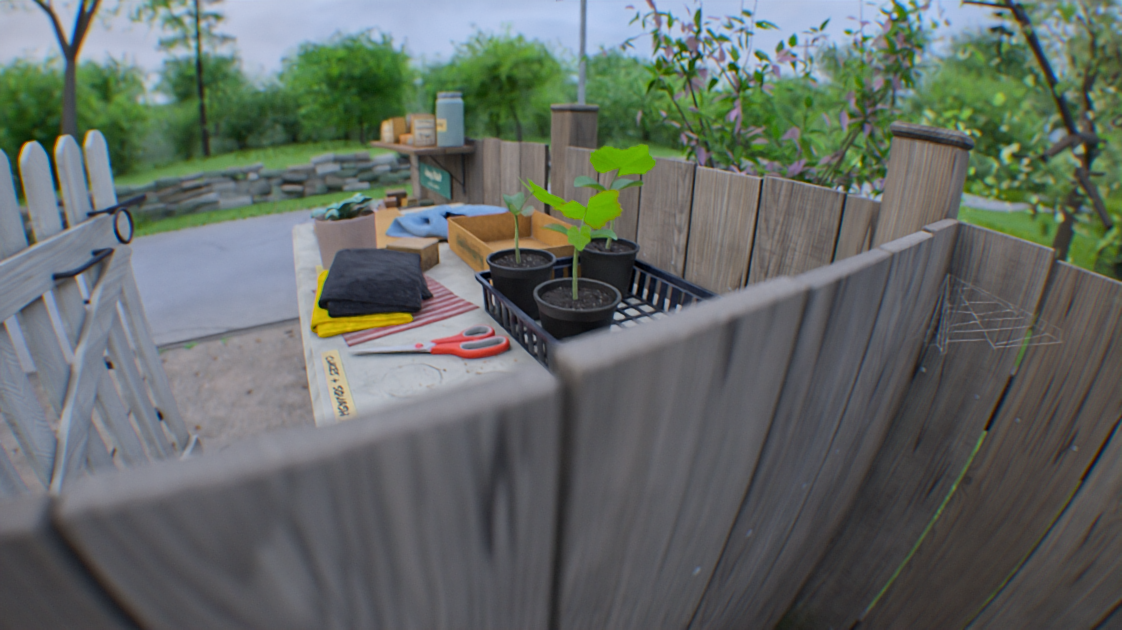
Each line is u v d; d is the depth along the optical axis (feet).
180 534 0.255
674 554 0.713
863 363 0.973
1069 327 0.972
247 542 0.288
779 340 0.627
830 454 1.104
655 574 0.704
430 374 1.706
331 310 1.977
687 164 2.498
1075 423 0.951
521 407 0.390
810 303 0.650
